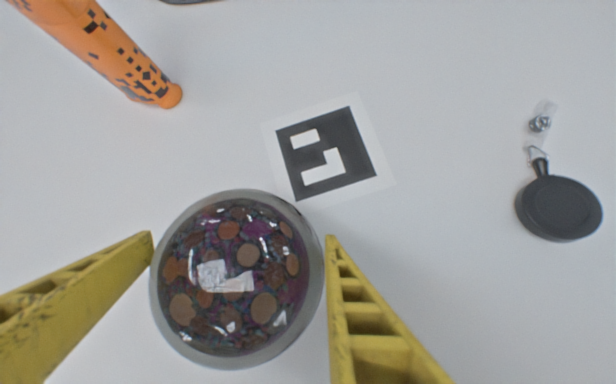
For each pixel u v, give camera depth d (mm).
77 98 206
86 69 214
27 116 208
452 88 168
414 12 187
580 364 123
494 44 173
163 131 188
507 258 138
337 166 164
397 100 171
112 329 155
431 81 171
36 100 212
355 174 161
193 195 171
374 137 166
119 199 178
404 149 161
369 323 74
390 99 172
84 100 205
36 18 124
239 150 176
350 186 159
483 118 160
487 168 152
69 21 125
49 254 173
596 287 130
